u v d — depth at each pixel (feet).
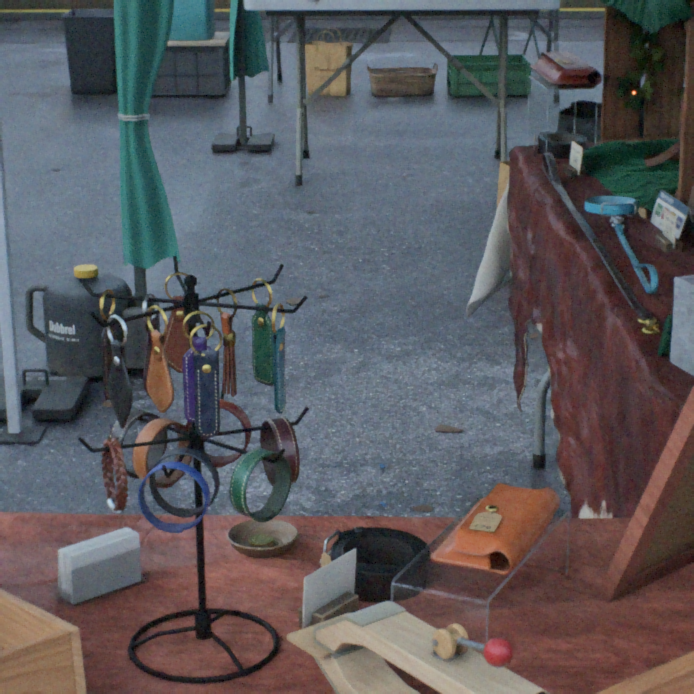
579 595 5.959
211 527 6.504
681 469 5.608
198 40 28.879
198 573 5.534
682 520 5.909
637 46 12.276
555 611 5.846
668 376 8.084
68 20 28.870
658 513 5.706
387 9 21.865
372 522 6.535
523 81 28.743
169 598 5.958
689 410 5.453
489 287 13.386
